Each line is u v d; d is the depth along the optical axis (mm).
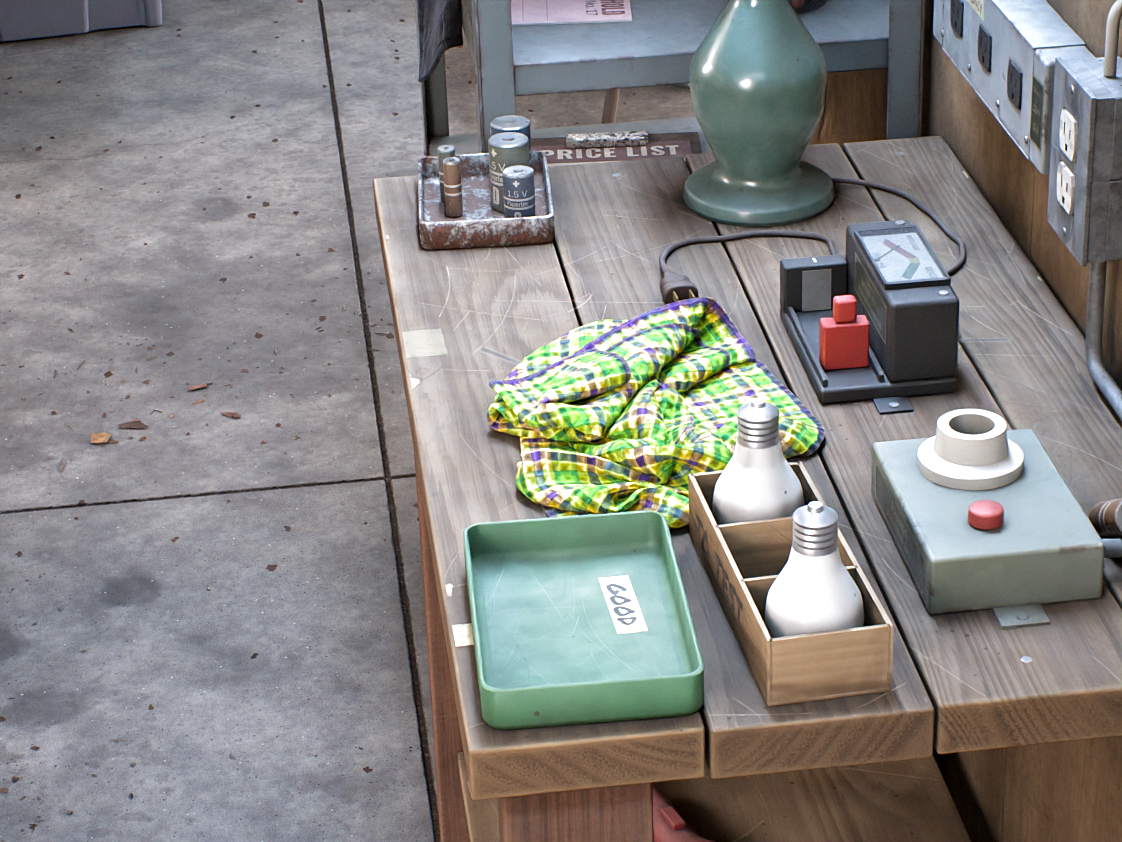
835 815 2419
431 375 1972
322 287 4286
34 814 3012
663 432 1818
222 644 3324
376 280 4304
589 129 3310
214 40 5396
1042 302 2051
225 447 3800
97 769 3088
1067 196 1854
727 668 1601
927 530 1661
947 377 1912
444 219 2230
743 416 1667
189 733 3149
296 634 3340
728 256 2167
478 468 1840
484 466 1842
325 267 4357
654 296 2085
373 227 4501
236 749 3115
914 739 1564
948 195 2247
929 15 2394
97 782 3065
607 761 1547
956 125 2333
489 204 2256
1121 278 1905
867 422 1882
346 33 5408
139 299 4268
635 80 2358
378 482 3690
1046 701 1566
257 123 4963
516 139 2221
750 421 1664
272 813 2999
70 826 2989
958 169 2299
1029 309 2040
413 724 3150
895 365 1900
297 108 5027
